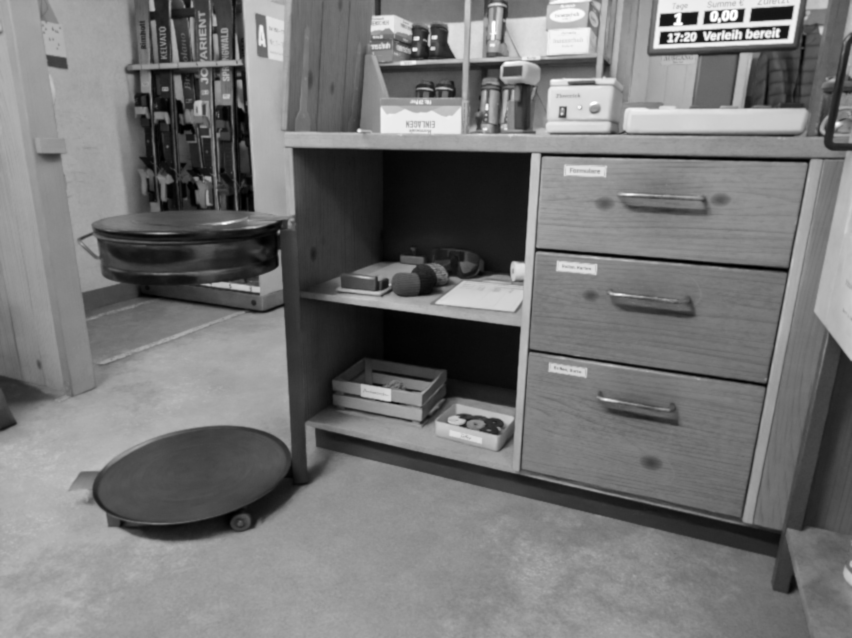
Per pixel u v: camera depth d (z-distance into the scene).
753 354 1.252
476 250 1.989
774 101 4.079
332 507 1.563
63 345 2.146
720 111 1.209
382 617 1.203
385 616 1.206
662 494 1.407
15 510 1.528
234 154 3.224
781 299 1.206
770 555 1.400
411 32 3.531
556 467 1.498
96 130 3.232
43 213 2.016
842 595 1.062
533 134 1.318
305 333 1.735
